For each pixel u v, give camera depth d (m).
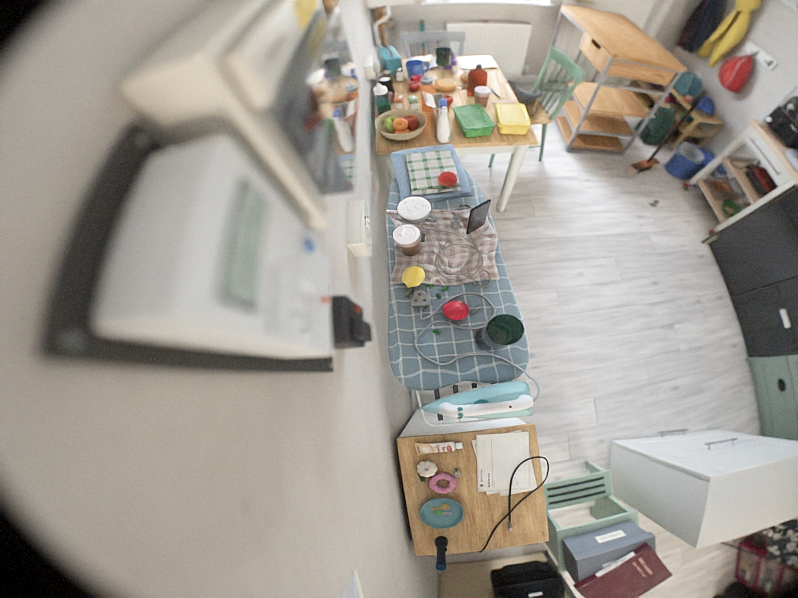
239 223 0.160
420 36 1.561
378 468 0.624
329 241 0.580
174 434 0.151
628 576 0.641
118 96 0.122
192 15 0.163
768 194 1.325
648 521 1.221
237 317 0.150
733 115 1.719
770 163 1.222
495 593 0.814
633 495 1.090
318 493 0.319
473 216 0.861
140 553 0.083
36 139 0.078
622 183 2.086
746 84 1.475
